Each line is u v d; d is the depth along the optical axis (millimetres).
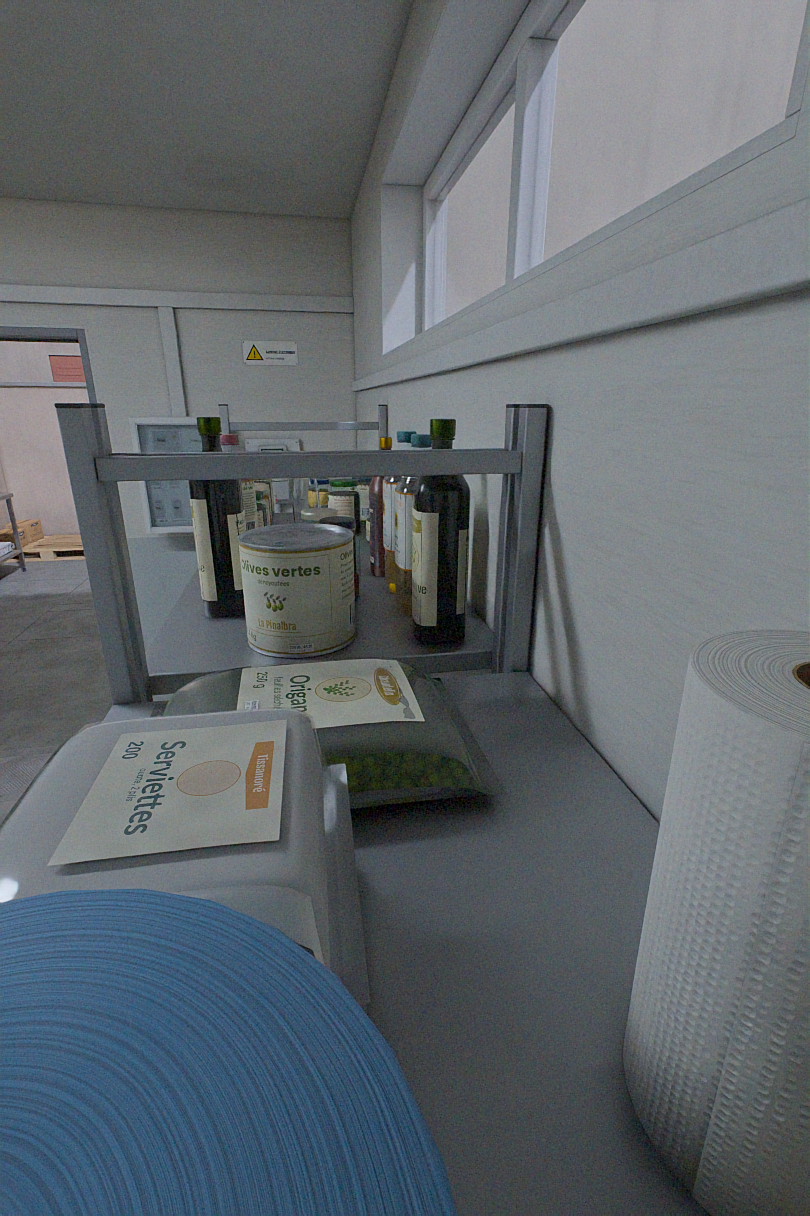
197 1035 123
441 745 482
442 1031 313
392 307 1775
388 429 1784
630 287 444
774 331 337
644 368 462
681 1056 242
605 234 508
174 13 1195
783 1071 208
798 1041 202
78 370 9608
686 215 405
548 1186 253
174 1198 99
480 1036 311
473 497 939
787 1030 203
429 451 672
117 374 2511
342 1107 111
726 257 346
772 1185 224
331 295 2554
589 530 564
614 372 505
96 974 136
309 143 1768
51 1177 102
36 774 2960
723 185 370
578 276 559
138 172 1996
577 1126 274
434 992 334
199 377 2569
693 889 224
